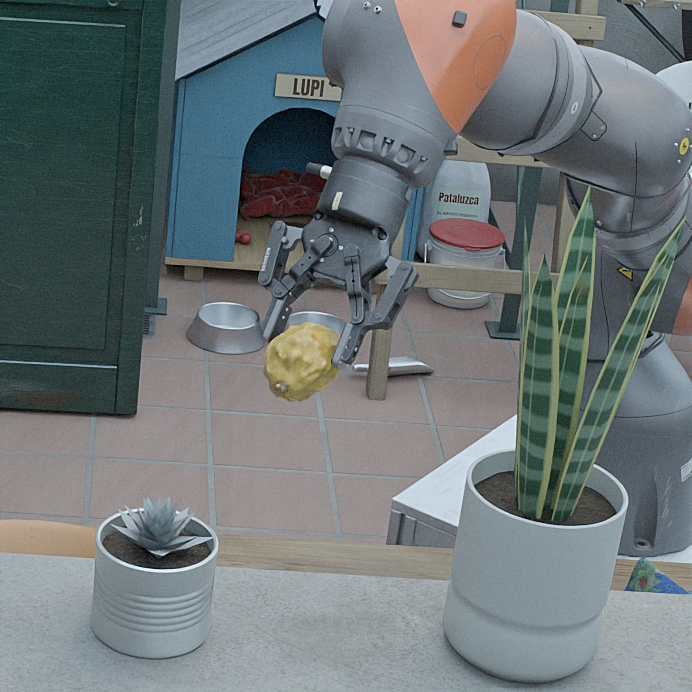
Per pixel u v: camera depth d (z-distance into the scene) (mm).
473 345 4665
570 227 4252
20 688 1197
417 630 1296
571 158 1906
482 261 4809
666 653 1291
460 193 5034
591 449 1183
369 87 1563
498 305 4914
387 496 3918
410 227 4814
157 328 4607
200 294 4825
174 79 4442
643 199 1945
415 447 4131
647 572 1888
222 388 4328
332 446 4105
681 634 1315
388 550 1991
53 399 4116
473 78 1563
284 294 1590
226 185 4763
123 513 1263
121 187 3918
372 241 1571
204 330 4515
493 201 5667
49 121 3839
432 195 5052
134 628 1230
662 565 2005
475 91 1573
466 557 1230
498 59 1581
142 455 3999
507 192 5663
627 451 2319
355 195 1559
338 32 1599
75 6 3742
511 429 2650
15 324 4041
